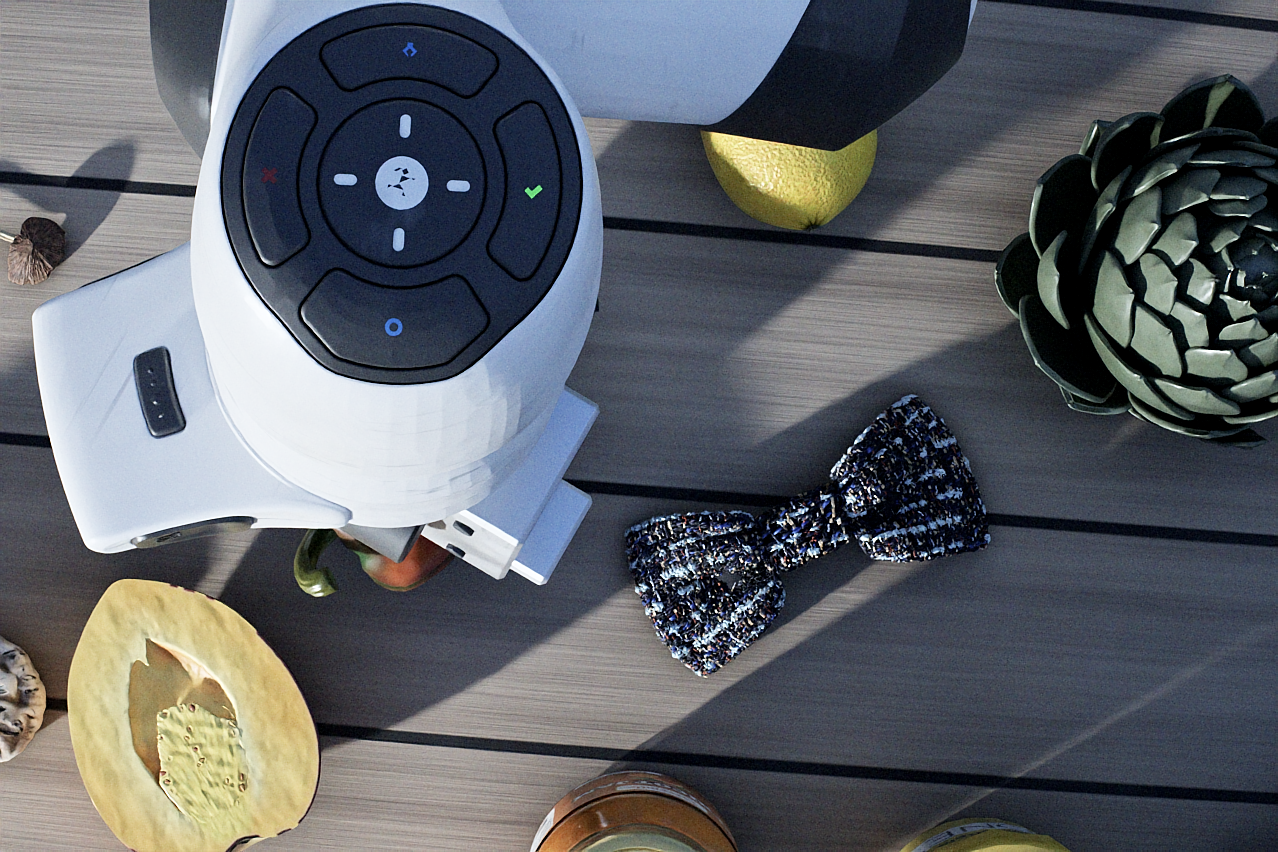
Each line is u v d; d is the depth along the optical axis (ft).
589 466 2.865
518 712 2.862
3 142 2.862
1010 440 2.870
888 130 2.872
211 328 1.691
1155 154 2.640
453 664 2.862
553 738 2.862
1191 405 2.586
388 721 2.861
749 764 2.864
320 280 1.574
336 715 2.860
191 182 2.864
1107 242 2.619
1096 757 2.868
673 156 2.869
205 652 2.740
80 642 2.738
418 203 1.573
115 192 2.863
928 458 2.834
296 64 1.568
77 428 2.027
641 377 2.867
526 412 1.745
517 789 2.861
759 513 2.867
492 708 2.862
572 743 2.862
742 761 2.864
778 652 2.865
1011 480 2.869
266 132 1.563
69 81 2.864
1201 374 2.551
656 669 2.864
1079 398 2.769
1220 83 2.664
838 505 2.807
